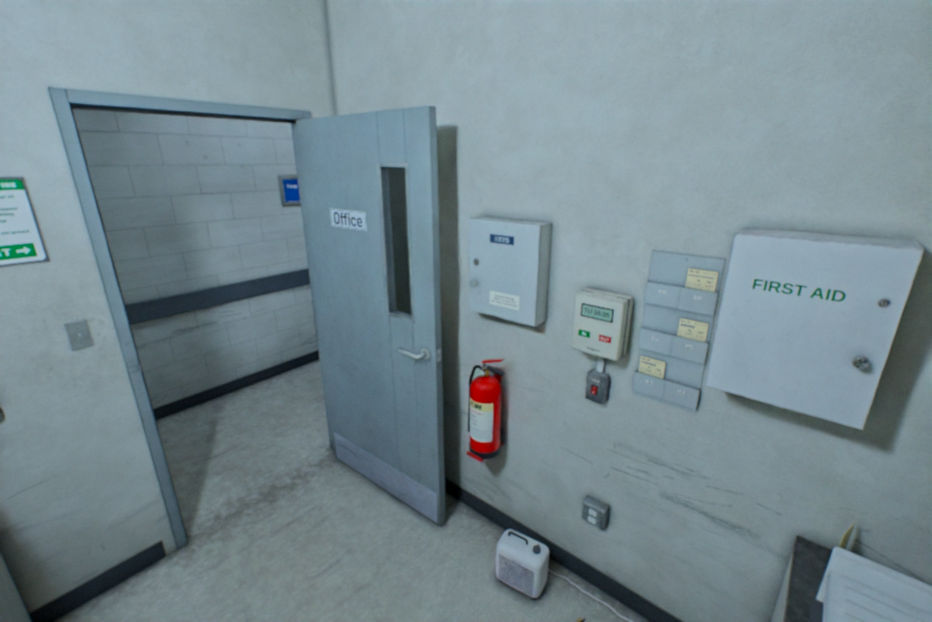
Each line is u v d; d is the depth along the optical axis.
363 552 2.150
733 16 1.162
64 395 1.707
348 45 2.149
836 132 1.088
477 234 1.793
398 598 1.922
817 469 1.295
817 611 0.948
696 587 1.649
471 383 1.979
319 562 2.097
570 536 2.000
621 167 1.447
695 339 1.420
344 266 2.228
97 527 1.885
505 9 1.573
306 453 2.883
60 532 1.788
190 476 2.675
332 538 2.230
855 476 1.239
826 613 0.933
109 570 1.951
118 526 1.947
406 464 2.336
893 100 1.012
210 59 1.851
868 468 1.215
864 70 1.030
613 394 1.675
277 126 3.500
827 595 0.972
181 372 3.327
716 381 1.277
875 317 1.014
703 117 1.262
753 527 1.458
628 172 1.436
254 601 1.911
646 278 1.484
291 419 3.266
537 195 1.676
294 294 3.917
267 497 2.505
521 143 1.665
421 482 2.291
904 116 1.007
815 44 1.073
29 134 1.491
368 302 2.180
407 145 1.753
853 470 1.238
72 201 1.610
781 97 1.140
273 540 2.220
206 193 3.207
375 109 2.137
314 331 4.157
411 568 2.064
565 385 1.810
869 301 1.014
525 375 1.936
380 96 2.093
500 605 1.890
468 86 1.756
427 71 1.872
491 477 2.254
